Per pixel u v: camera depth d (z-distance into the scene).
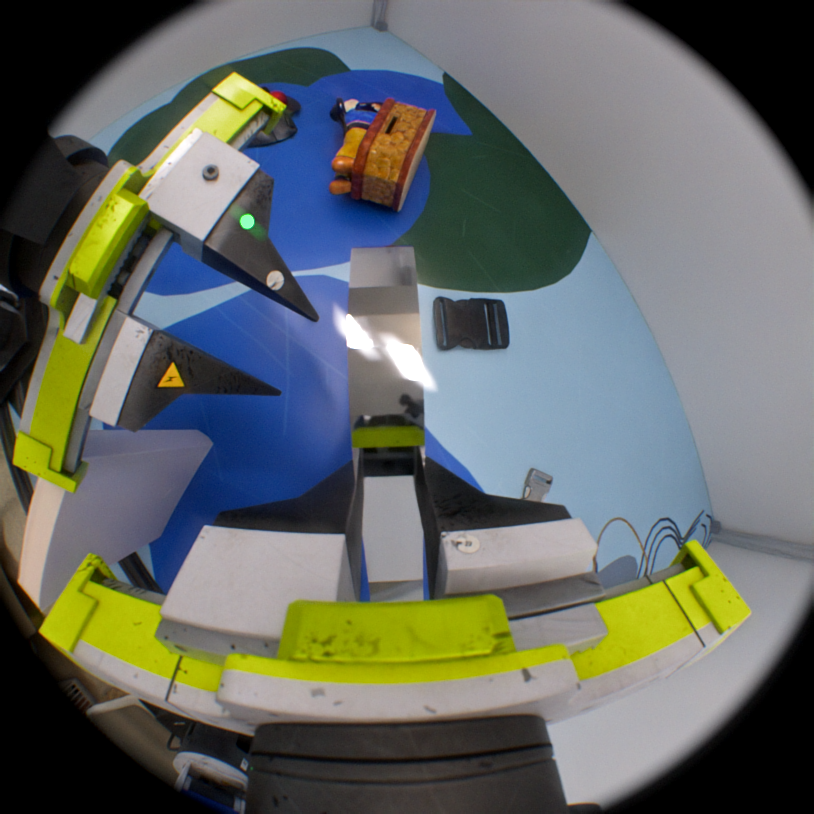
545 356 0.363
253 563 0.061
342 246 0.330
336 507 0.086
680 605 0.054
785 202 0.131
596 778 0.178
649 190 0.278
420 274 0.343
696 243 0.264
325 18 0.319
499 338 0.353
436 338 0.340
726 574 0.328
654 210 0.290
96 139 0.267
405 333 0.096
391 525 0.110
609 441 0.372
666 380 0.403
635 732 0.212
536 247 0.375
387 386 0.095
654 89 0.177
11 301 0.199
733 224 0.205
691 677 0.230
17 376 0.215
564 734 0.277
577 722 0.286
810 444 0.200
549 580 0.068
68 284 0.061
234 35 0.269
